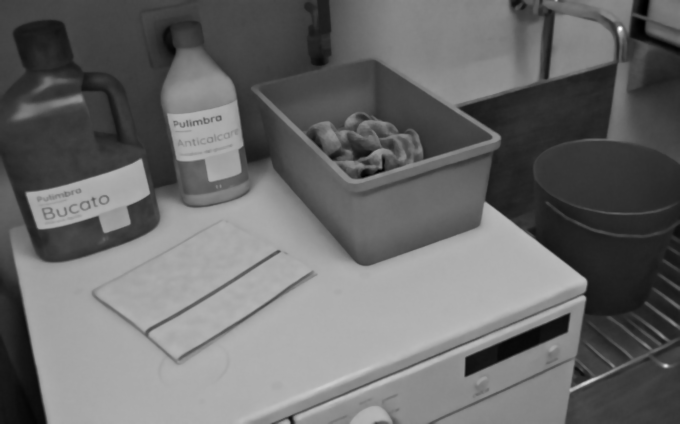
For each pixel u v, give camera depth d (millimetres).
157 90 1081
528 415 945
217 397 734
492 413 904
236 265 904
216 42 1088
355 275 889
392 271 892
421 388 807
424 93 1017
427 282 871
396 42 1232
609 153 1341
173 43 931
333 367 761
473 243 932
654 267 1234
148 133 1106
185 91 943
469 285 862
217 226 979
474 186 913
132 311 839
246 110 1163
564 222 1191
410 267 897
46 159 863
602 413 1218
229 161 1012
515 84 1400
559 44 1403
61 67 844
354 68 1119
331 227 949
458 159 868
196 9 1041
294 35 1140
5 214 1064
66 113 851
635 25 1465
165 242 968
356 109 1152
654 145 1686
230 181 1027
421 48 1261
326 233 967
